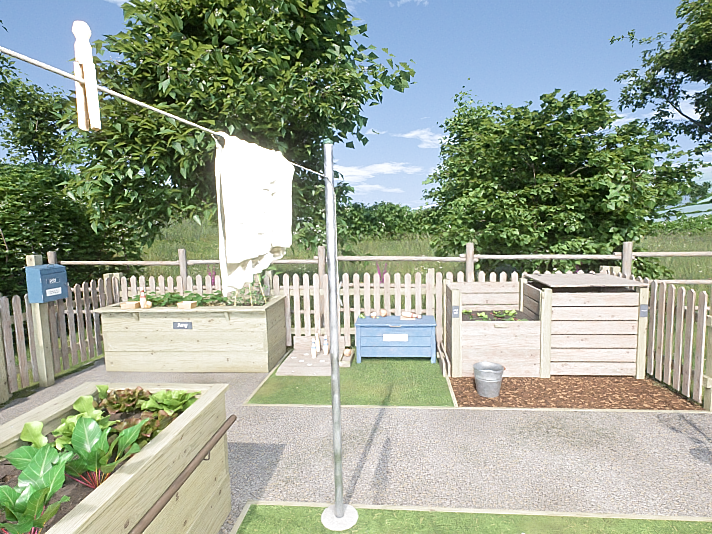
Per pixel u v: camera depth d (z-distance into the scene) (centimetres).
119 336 439.5
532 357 398.6
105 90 46.1
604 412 324.4
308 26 1738.9
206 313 428.4
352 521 209.7
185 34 617.7
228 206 74.6
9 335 376.0
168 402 196.4
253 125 554.9
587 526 203.7
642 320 383.8
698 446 273.2
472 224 939.2
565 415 321.0
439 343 488.6
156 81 592.7
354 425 312.9
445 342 477.8
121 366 442.8
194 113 522.7
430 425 310.2
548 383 383.8
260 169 92.6
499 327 398.5
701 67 1692.4
